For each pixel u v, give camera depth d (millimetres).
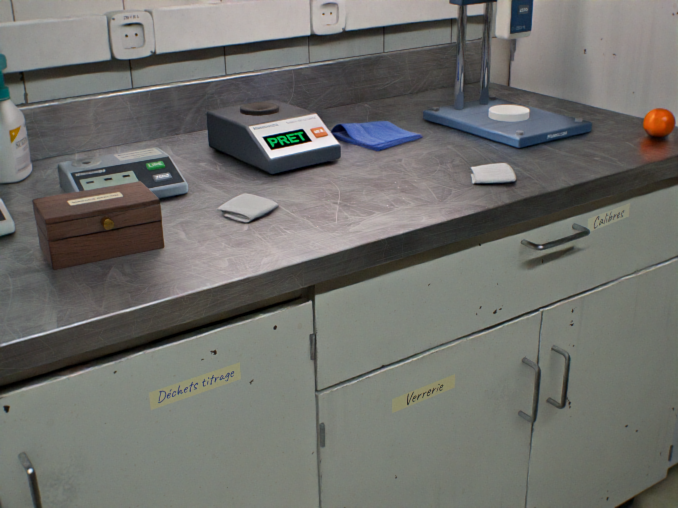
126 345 1072
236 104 1765
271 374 1197
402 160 1531
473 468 1530
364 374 1311
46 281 1082
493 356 1460
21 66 1485
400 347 1325
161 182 1353
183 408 1130
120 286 1064
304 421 1261
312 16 1773
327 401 1274
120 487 1114
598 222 1506
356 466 1355
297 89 1836
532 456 1623
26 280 1085
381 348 1302
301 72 1828
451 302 1358
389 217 1270
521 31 1647
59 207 1123
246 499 1245
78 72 1582
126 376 1066
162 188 1345
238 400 1178
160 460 1136
